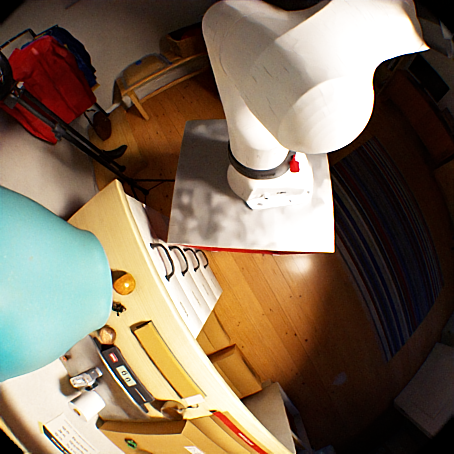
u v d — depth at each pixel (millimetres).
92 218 441
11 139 469
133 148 1343
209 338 1084
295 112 95
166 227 732
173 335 370
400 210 1141
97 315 135
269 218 439
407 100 932
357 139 1288
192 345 362
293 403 991
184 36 983
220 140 487
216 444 290
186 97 1535
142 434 258
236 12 91
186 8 812
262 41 84
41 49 248
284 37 74
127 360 368
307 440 543
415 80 752
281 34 74
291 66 80
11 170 474
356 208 1200
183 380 330
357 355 1002
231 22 96
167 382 349
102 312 142
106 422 312
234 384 953
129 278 366
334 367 1015
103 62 970
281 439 446
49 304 78
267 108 110
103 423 316
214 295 846
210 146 487
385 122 1283
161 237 615
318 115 90
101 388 319
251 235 437
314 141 111
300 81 81
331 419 876
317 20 59
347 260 1151
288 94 90
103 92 1265
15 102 191
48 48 275
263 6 81
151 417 328
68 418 212
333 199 1233
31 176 630
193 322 464
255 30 85
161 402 338
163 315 380
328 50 66
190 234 453
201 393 329
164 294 391
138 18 732
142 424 311
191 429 311
